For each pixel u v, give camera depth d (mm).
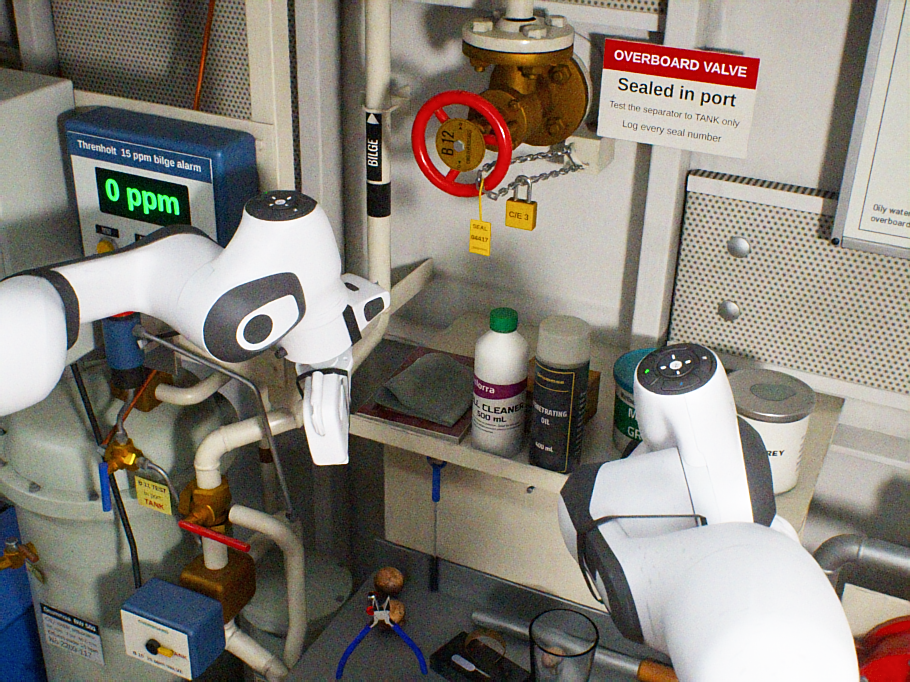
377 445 2045
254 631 1876
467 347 1724
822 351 1570
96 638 1810
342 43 1733
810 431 1536
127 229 1377
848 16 1406
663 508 941
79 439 1702
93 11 1878
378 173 1592
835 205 1477
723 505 933
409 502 1689
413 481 1668
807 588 669
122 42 1879
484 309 1822
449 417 1515
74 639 1838
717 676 633
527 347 1407
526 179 1412
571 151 1540
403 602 1711
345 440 1227
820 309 1546
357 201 1842
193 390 1741
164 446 1728
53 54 1952
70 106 1422
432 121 1721
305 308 1141
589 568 885
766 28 1454
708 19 1474
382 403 1547
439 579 1722
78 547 1746
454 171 1369
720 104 1447
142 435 1720
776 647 623
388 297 1247
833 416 1571
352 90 1760
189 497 1580
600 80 1568
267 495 2015
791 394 1386
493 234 1757
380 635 1647
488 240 1349
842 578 1740
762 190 1510
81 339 1538
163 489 1598
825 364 1576
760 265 1558
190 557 1825
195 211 1318
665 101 1477
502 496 1606
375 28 1499
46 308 968
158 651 1539
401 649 1623
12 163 1357
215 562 1623
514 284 1778
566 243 1708
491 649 1589
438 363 1613
